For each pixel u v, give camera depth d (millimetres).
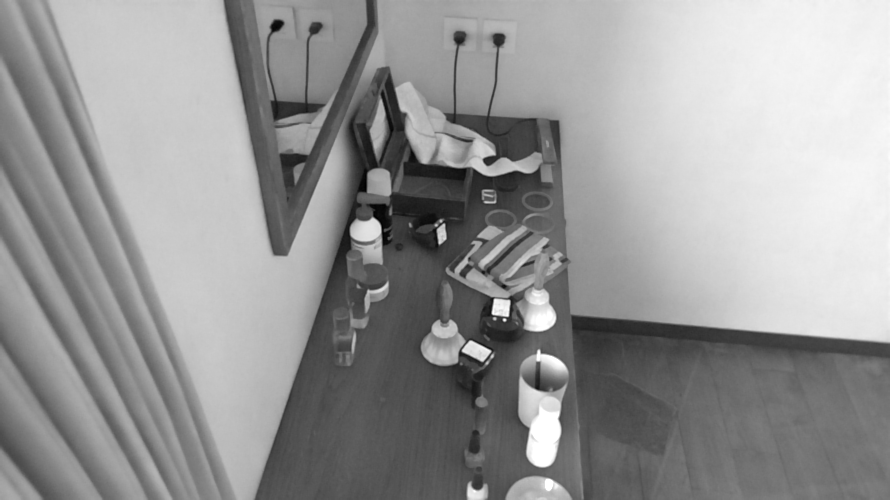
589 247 2160
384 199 1260
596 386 2217
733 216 2030
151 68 604
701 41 1701
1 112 308
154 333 448
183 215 689
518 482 993
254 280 916
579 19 1695
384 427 1085
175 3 639
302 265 1149
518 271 1351
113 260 401
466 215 1503
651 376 2253
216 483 618
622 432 2085
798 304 2228
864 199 1948
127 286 416
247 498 964
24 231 318
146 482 456
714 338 2358
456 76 1825
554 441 996
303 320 1185
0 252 302
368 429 1082
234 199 822
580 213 2077
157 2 606
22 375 341
